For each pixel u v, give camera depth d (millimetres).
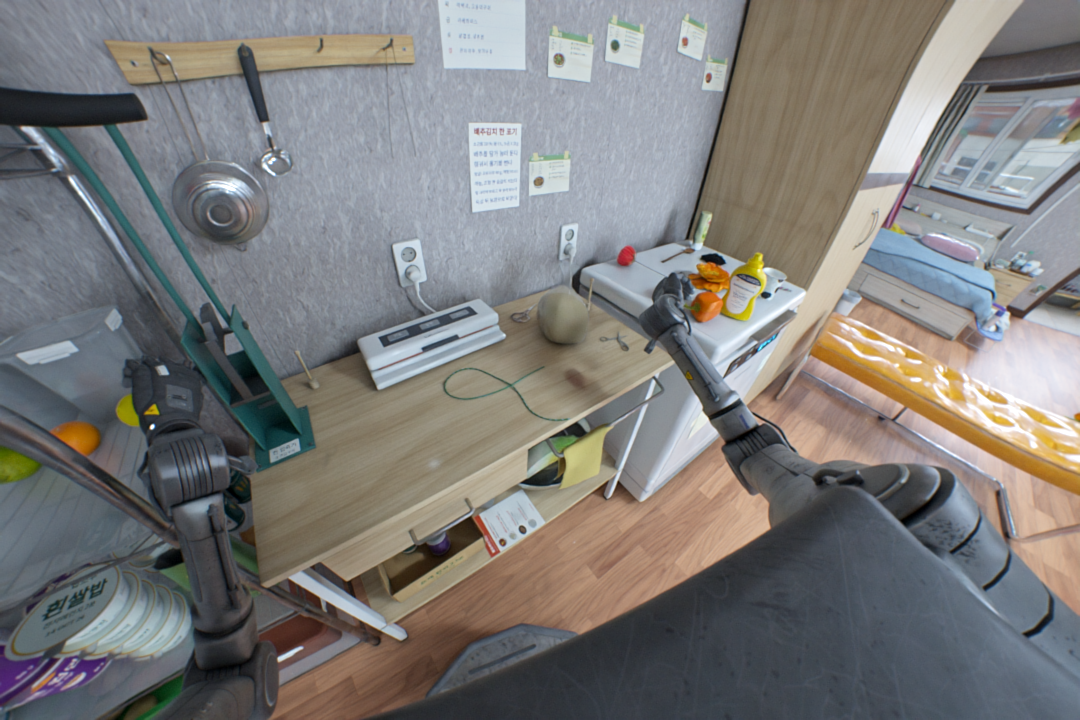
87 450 401
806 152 996
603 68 822
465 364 840
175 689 705
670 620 87
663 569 1182
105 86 362
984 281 2310
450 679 735
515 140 810
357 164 644
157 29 363
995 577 122
